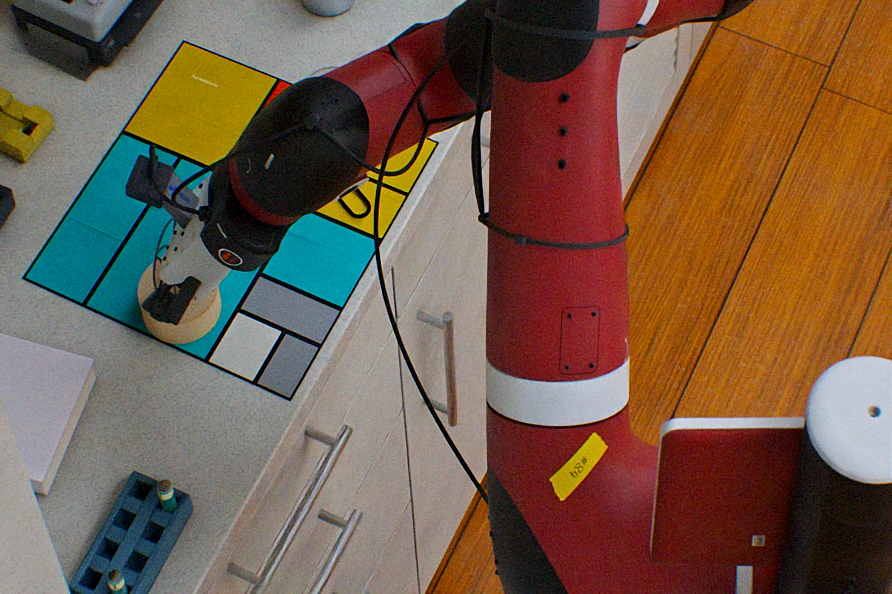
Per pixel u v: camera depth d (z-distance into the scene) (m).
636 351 3.011
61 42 2.192
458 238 2.337
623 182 3.019
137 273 2.042
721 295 3.060
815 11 3.362
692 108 3.258
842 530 1.272
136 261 2.050
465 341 2.503
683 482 1.334
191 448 1.930
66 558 1.871
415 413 2.403
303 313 2.009
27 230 2.078
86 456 1.929
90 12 2.143
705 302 3.054
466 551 2.841
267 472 1.923
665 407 2.957
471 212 2.352
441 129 1.793
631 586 1.466
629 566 1.463
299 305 2.014
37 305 2.027
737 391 2.967
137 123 2.148
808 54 3.312
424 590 2.706
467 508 2.778
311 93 1.700
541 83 1.382
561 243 1.402
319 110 1.691
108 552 1.868
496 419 1.470
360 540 2.361
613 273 1.427
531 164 1.397
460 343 2.485
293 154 1.693
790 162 3.192
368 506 2.347
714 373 2.985
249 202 1.764
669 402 2.961
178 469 1.918
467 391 2.585
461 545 2.846
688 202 3.156
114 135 2.142
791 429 1.293
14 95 2.177
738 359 2.997
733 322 3.033
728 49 3.323
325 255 2.046
